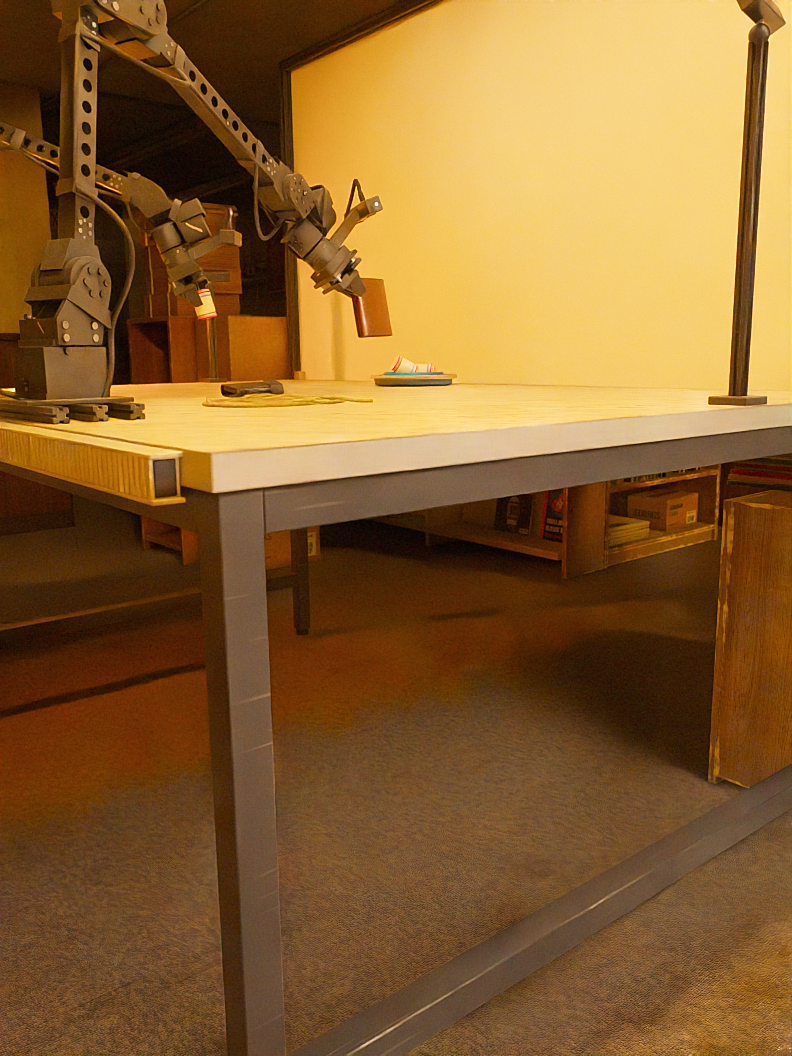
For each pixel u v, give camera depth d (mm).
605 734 2252
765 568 1826
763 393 1609
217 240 1828
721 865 1673
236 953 847
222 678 794
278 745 2213
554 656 2835
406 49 2365
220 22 3829
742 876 1637
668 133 1801
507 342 2218
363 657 2849
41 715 2419
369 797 1947
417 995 1030
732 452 1251
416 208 2414
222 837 838
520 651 2886
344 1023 988
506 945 1115
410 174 2416
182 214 1801
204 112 1385
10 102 4627
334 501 832
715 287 1764
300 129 2784
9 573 4030
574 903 1198
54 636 3106
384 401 1506
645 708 2413
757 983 1360
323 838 1784
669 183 1813
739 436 1257
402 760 2123
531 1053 1230
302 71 2736
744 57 1659
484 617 3263
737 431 1235
